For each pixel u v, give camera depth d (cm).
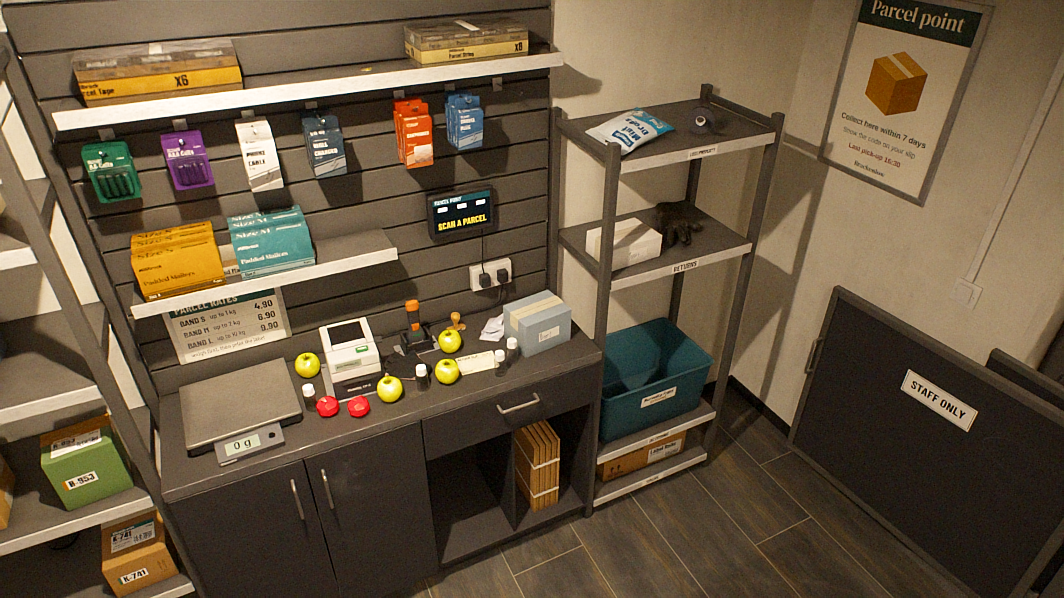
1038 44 176.0
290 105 171.1
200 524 176.0
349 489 194.5
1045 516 196.3
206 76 147.1
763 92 247.0
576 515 268.1
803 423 273.3
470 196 204.3
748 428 309.9
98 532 202.1
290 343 206.3
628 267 212.0
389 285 212.2
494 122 200.2
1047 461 191.4
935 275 219.3
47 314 169.5
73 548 197.3
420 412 192.3
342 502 195.9
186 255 162.9
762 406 316.0
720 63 231.0
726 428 309.8
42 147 149.5
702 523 265.1
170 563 187.1
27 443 182.3
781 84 249.2
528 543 256.9
